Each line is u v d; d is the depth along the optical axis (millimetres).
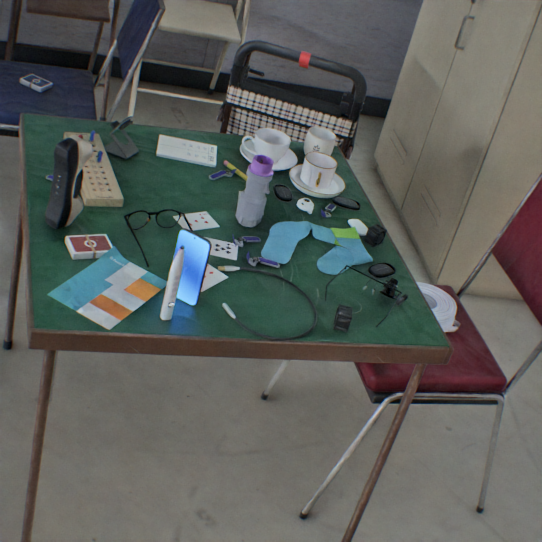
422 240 3678
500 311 3582
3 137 3767
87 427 2599
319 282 2108
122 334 1808
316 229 2284
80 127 2430
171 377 2851
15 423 2544
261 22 4424
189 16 3935
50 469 2444
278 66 4563
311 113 2855
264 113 2889
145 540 2331
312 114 2857
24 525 2079
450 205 3472
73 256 1957
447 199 3501
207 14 4004
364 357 1977
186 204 2243
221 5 4137
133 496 2439
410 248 3804
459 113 3472
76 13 3687
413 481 2726
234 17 4052
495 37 3250
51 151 2298
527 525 2680
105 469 2491
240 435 2718
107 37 4346
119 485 2458
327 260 2184
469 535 2598
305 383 2975
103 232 2068
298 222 2291
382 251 2279
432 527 2593
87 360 2822
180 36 4401
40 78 3174
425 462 2804
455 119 3499
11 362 2734
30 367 2737
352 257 2210
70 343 1788
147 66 4452
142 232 2104
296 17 4436
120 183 2251
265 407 2841
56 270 1918
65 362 2791
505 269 2600
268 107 2873
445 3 3676
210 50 4458
